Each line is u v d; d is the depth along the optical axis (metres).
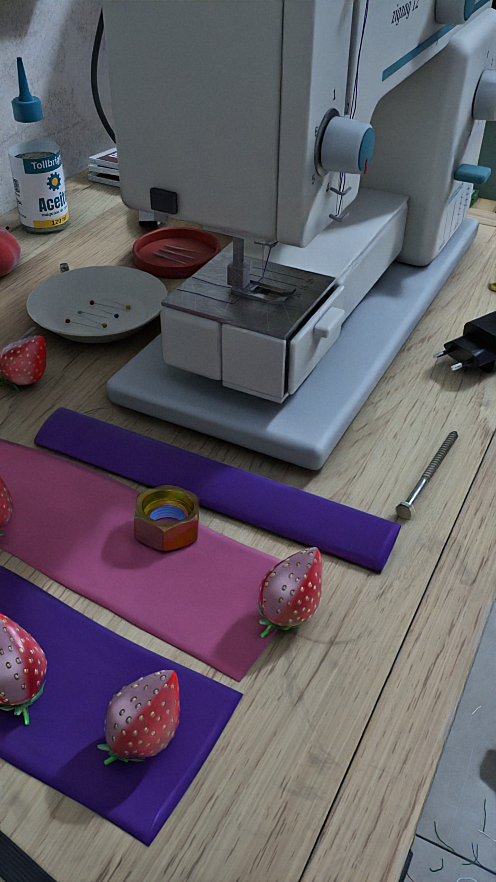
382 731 0.366
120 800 0.340
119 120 0.425
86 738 0.362
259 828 0.332
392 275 0.652
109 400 0.561
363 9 0.397
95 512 0.474
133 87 0.410
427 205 0.623
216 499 0.474
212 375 0.505
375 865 0.321
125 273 0.673
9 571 0.438
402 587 0.432
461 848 1.066
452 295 0.680
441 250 0.688
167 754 0.357
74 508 0.476
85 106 0.895
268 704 0.377
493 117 0.614
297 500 0.467
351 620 0.415
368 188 0.634
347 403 0.518
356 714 0.373
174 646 0.402
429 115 0.583
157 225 0.760
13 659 0.355
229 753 0.358
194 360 0.505
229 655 0.397
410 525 0.469
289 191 0.403
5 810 0.337
